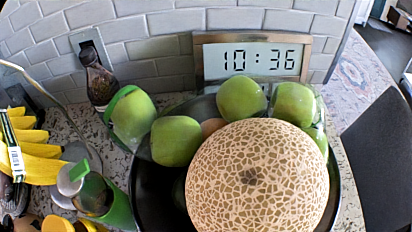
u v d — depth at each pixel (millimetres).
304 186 157
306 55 385
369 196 486
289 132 189
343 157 398
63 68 379
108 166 387
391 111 426
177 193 279
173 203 308
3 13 207
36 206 313
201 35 348
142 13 323
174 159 279
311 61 450
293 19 357
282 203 151
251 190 157
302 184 157
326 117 459
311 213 156
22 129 257
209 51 370
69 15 285
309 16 350
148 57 403
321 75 491
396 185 382
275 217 149
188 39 381
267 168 162
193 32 359
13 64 162
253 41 362
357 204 332
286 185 155
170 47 391
